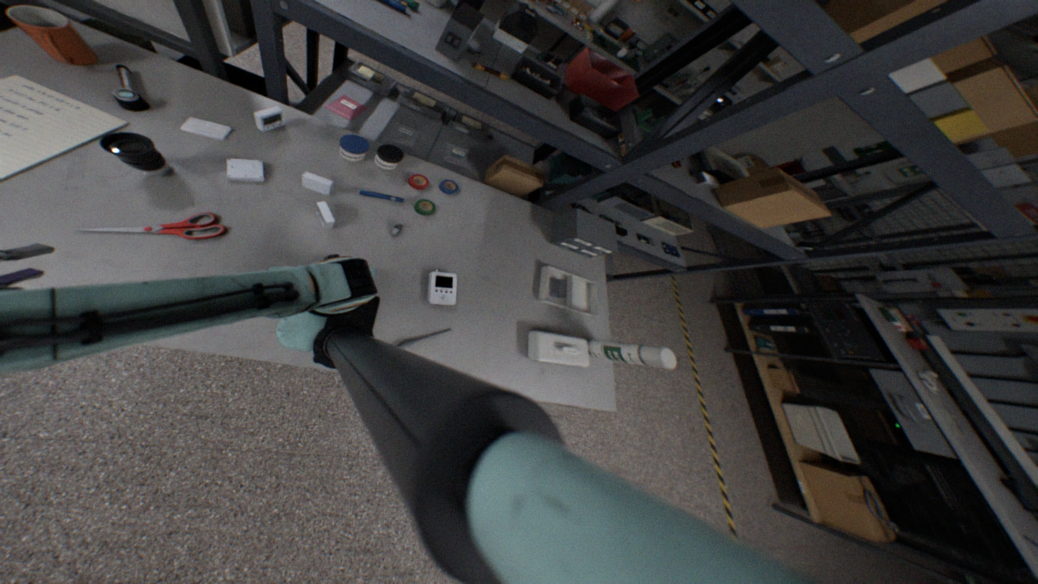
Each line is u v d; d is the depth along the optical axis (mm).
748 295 2731
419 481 69
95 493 799
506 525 54
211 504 875
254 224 597
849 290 3544
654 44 2246
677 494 1560
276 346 517
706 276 2817
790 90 578
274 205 633
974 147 711
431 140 1205
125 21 639
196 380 987
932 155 657
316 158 733
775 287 3377
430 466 70
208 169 610
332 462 1035
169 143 602
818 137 2830
